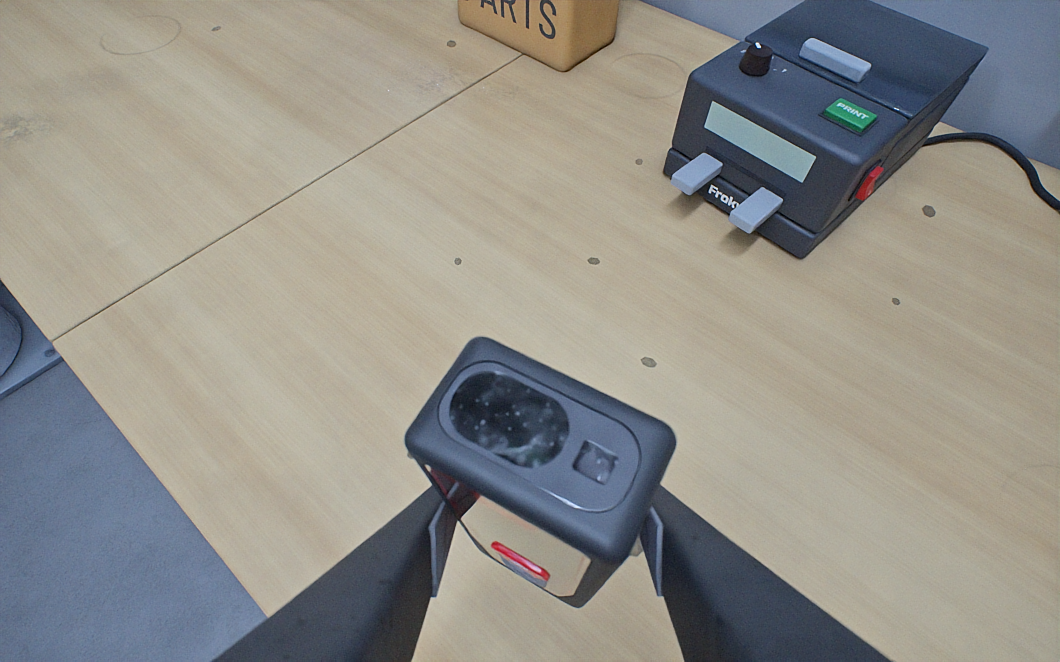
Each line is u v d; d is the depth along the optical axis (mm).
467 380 92
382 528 107
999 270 426
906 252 435
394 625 83
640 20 632
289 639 71
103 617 1081
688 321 395
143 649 1051
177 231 437
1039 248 439
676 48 600
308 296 403
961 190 477
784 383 367
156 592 1107
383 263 421
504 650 278
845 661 65
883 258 431
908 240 442
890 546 309
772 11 574
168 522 1184
